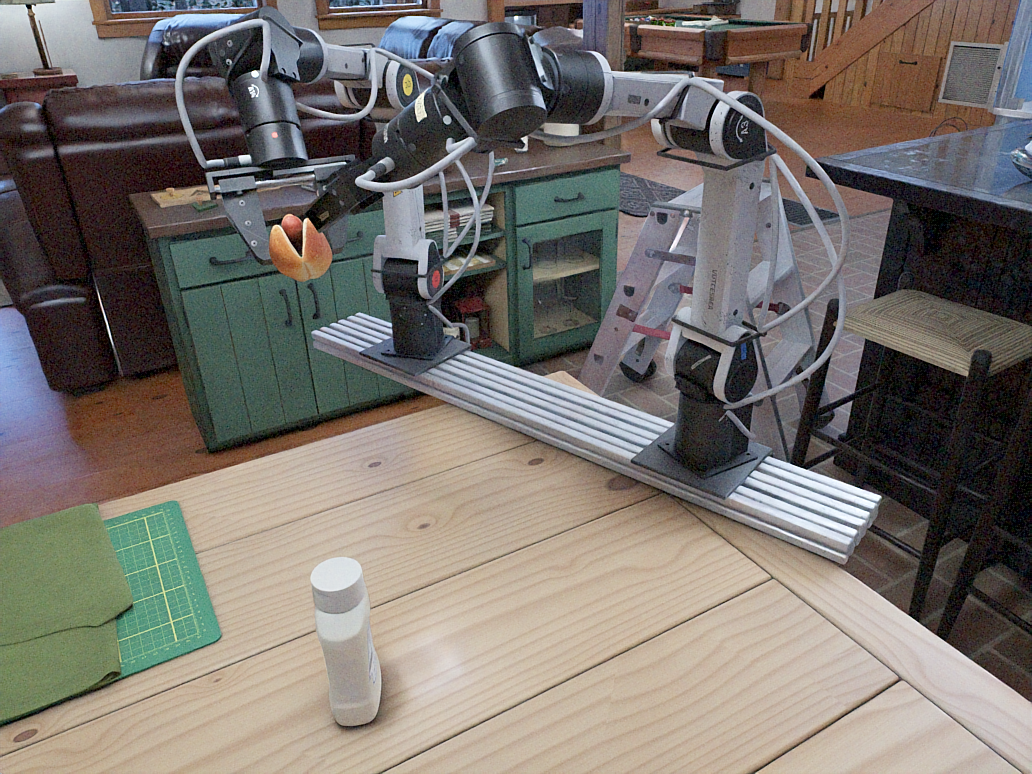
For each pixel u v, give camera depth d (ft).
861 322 5.675
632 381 9.364
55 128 7.593
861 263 12.776
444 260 3.961
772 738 2.192
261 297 7.452
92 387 9.334
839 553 2.801
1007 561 6.402
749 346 2.891
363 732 2.235
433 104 2.044
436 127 2.062
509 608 2.652
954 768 2.103
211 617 2.630
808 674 2.385
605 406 3.668
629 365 9.294
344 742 2.208
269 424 8.021
